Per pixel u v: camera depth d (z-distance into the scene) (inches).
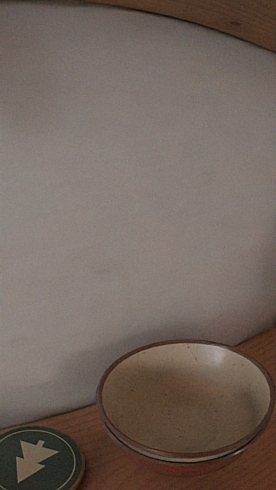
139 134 10.98
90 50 9.21
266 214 15.47
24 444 9.41
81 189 10.45
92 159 10.37
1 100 8.31
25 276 10.17
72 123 9.69
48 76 8.82
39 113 9.06
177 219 12.70
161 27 10.16
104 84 9.83
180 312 14.03
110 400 10.03
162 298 13.30
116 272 11.90
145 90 10.62
